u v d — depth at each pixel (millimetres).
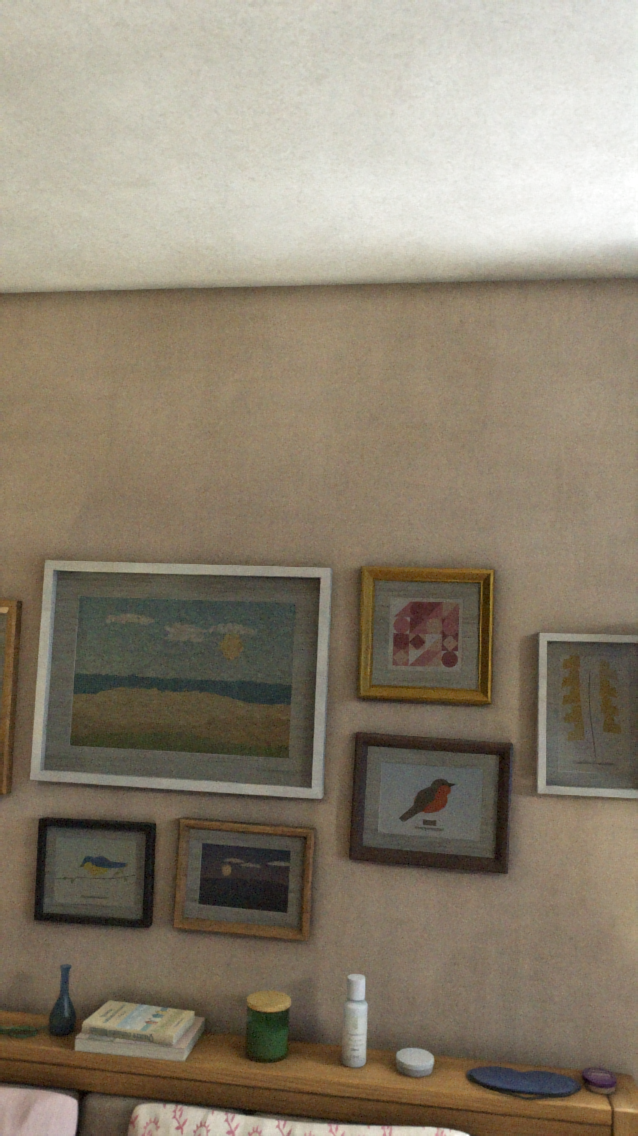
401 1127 1450
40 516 1839
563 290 1729
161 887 1727
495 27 1049
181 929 1713
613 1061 1579
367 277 1757
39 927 1754
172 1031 1561
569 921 1613
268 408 1791
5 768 1770
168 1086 1534
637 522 1666
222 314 1825
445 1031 1625
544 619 1673
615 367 1700
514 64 1113
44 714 1768
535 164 1335
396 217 1513
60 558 1823
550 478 1697
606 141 1269
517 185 1396
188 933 1710
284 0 1018
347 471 1755
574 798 1633
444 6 1018
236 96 1199
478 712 1673
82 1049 1558
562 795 1637
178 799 1739
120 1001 1716
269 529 1766
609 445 1687
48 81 1181
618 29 1044
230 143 1311
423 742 1654
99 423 1840
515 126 1242
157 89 1190
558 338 1721
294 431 1779
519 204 1454
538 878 1628
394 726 1693
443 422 1737
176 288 1845
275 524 1765
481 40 1072
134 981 1716
